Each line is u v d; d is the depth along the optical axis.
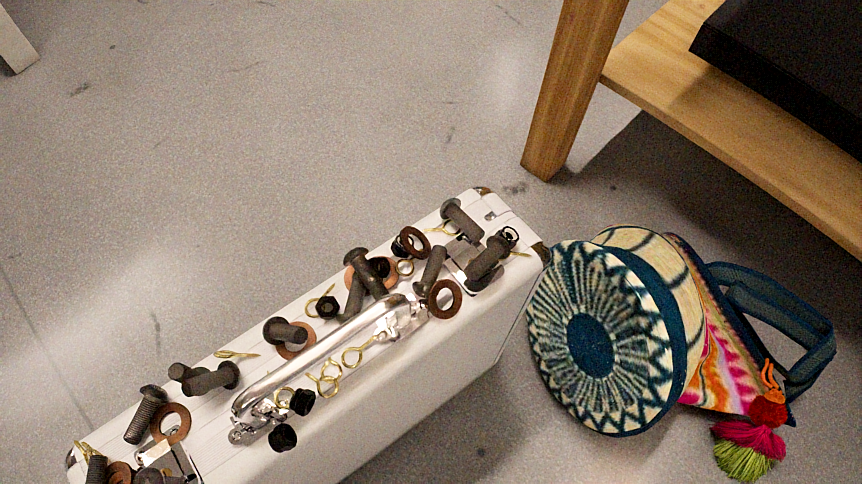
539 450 0.656
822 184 0.587
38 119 0.959
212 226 0.826
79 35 1.081
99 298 0.769
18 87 1.009
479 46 1.015
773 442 0.572
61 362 0.720
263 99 0.958
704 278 0.642
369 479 0.643
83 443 0.314
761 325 0.727
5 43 0.963
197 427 0.322
